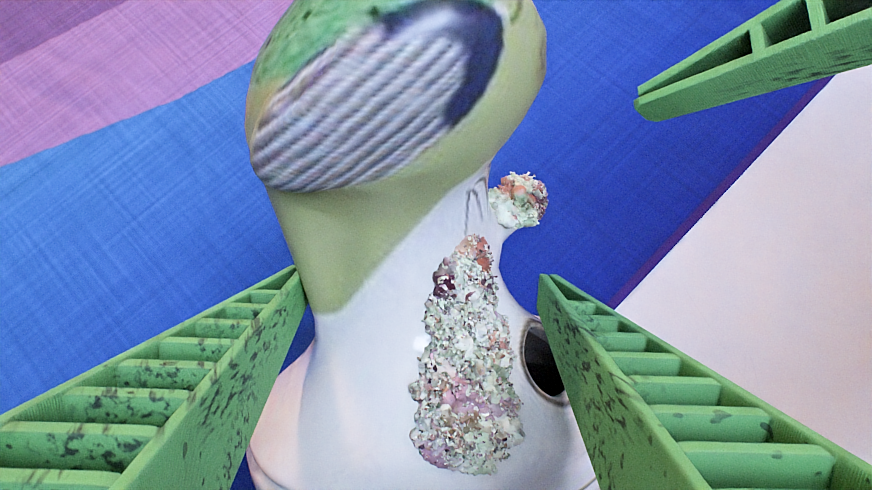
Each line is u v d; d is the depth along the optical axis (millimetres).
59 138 298
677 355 97
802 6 105
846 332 241
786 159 272
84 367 253
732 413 78
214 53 313
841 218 260
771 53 105
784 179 268
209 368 85
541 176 275
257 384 102
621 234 262
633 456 78
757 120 279
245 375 95
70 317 262
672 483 66
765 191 267
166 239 274
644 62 295
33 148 297
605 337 105
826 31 99
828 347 240
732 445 70
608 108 287
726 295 250
